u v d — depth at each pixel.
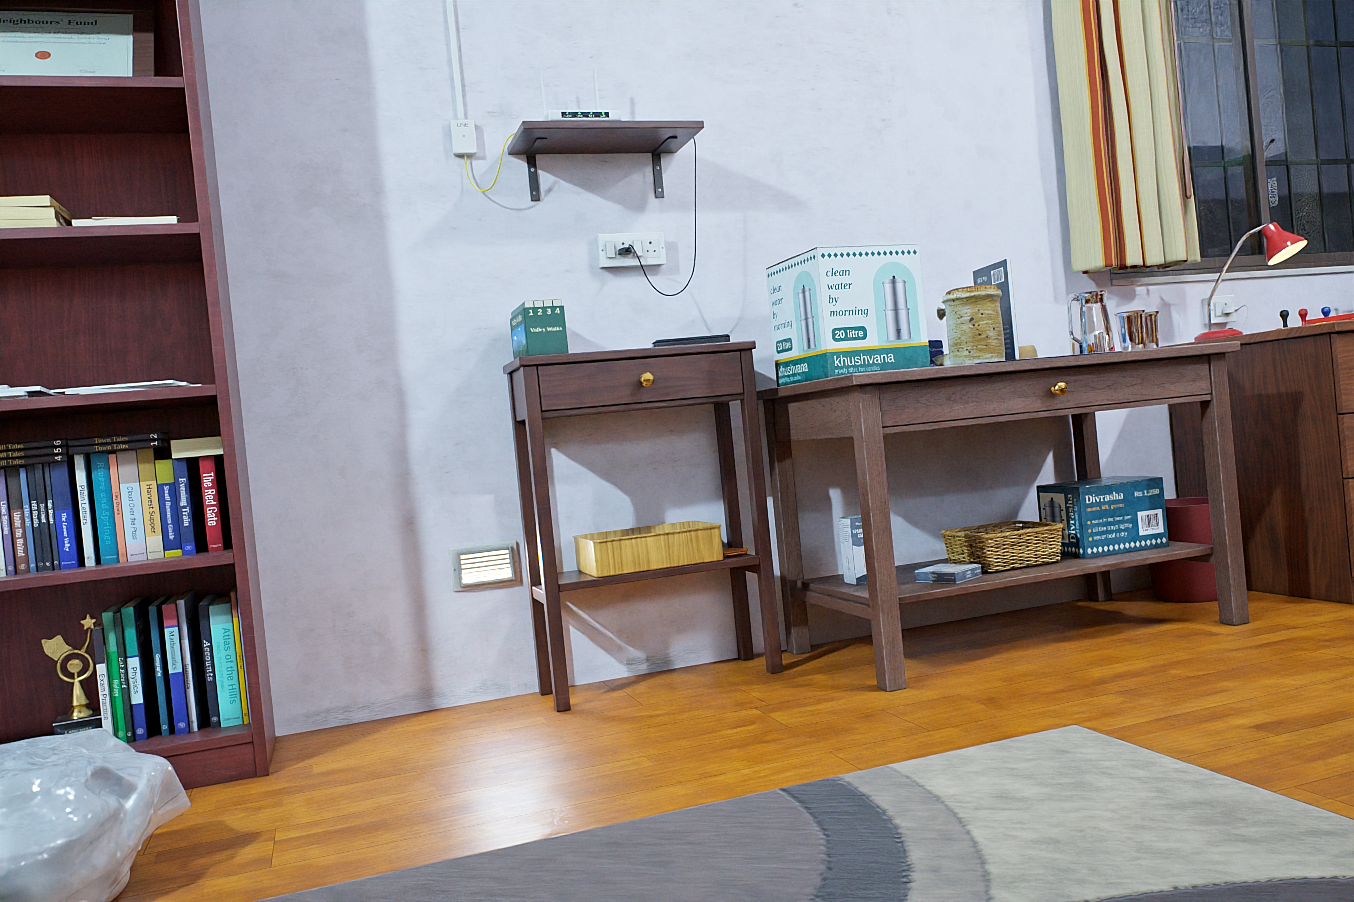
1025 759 1.841
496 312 2.727
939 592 2.506
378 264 2.638
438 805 1.926
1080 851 1.449
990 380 2.506
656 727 2.299
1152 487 2.820
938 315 2.675
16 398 2.110
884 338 2.565
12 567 2.182
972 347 2.573
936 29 3.147
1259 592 3.106
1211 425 2.722
